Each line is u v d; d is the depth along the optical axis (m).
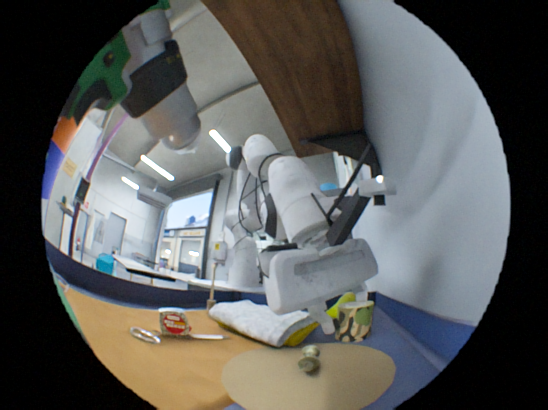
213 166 5.307
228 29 0.166
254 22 0.156
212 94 2.821
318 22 0.147
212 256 3.901
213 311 0.197
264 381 0.064
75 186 0.899
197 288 0.525
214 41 1.604
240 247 0.729
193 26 1.107
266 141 0.507
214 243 4.042
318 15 0.128
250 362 0.095
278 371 0.081
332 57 0.230
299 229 0.225
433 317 0.055
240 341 0.148
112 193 3.896
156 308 0.183
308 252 0.202
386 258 0.364
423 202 0.160
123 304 0.122
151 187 5.942
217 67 2.202
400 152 0.213
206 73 2.288
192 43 1.507
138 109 0.059
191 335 0.125
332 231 0.207
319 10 0.113
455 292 0.058
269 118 3.557
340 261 0.214
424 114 0.103
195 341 0.118
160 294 0.223
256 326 0.159
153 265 5.029
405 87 0.115
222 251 3.850
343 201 0.228
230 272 0.707
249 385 0.056
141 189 1.265
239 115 3.453
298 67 0.270
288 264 0.179
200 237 13.497
